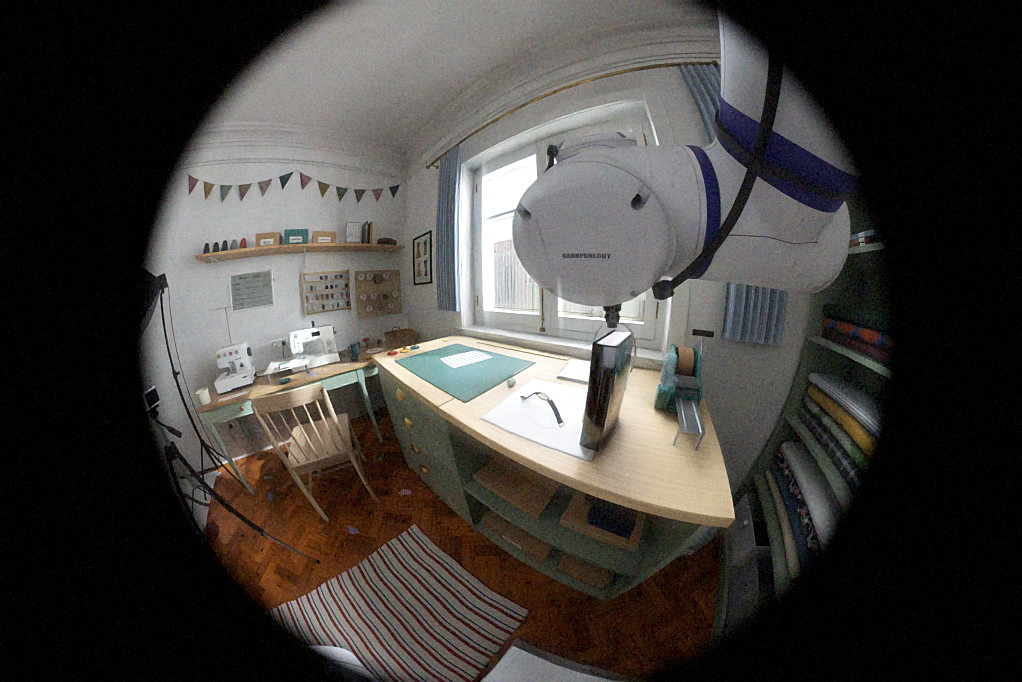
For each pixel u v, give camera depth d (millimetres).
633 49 357
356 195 1383
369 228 1482
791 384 370
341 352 1462
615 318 305
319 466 631
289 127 542
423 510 854
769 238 53
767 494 293
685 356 516
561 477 322
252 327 825
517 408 554
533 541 596
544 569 508
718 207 64
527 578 510
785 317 385
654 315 842
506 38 455
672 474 266
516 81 789
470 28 357
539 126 841
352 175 1292
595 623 250
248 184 515
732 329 511
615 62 448
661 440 364
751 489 424
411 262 1875
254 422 779
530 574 530
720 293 565
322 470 912
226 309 608
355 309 1625
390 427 1593
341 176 1209
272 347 971
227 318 622
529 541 597
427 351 1071
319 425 872
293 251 1015
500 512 553
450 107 1046
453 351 1076
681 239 83
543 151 972
